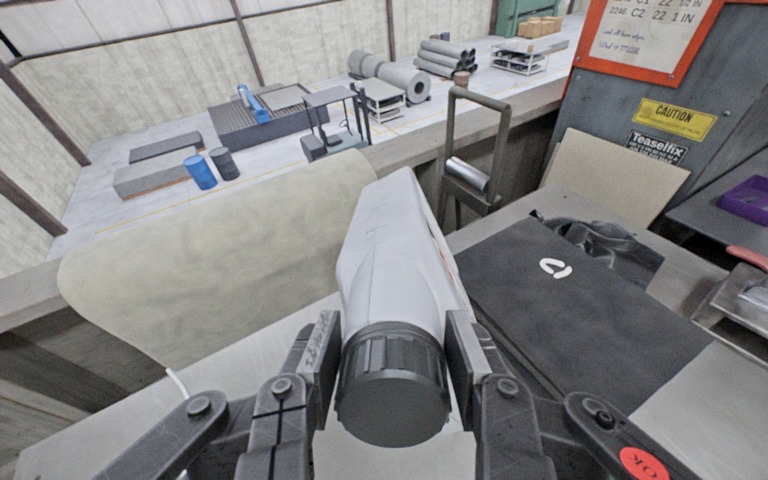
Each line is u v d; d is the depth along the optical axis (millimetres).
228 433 72
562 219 605
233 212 709
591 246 610
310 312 595
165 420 70
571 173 1000
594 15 787
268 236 736
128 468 59
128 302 657
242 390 499
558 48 15215
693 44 654
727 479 366
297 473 53
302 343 104
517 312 483
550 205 753
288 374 83
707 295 535
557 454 70
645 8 696
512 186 1430
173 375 522
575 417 69
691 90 692
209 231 684
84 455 452
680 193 790
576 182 994
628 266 598
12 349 694
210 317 786
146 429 470
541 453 61
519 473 53
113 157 11313
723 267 876
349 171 797
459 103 11801
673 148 764
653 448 62
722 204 749
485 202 786
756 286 466
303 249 812
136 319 695
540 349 437
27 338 734
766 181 765
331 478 404
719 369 452
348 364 104
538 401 79
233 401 81
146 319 708
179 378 524
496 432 65
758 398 422
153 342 757
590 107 896
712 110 676
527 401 73
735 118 650
